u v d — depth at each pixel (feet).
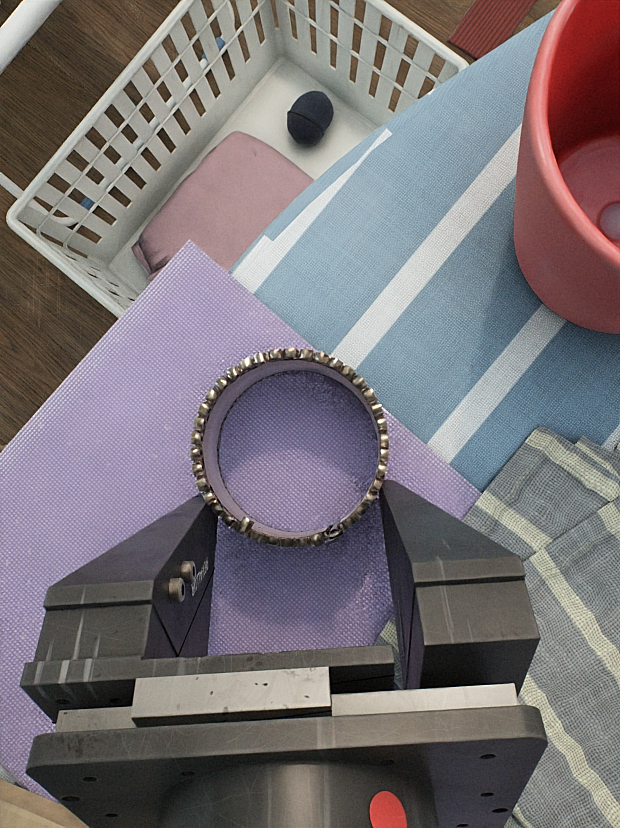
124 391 0.881
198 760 0.436
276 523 0.855
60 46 4.108
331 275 0.877
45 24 4.125
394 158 0.881
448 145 0.876
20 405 3.983
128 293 3.724
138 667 0.472
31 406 3.978
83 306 3.992
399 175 0.879
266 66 3.935
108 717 0.468
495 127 0.873
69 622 0.512
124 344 0.885
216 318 0.878
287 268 0.883
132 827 0.547
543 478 0.820
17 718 0.863
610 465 0.817
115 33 4.086
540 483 0.820
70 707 0.500
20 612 0.873
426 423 0.856
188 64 3.446
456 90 0.880
